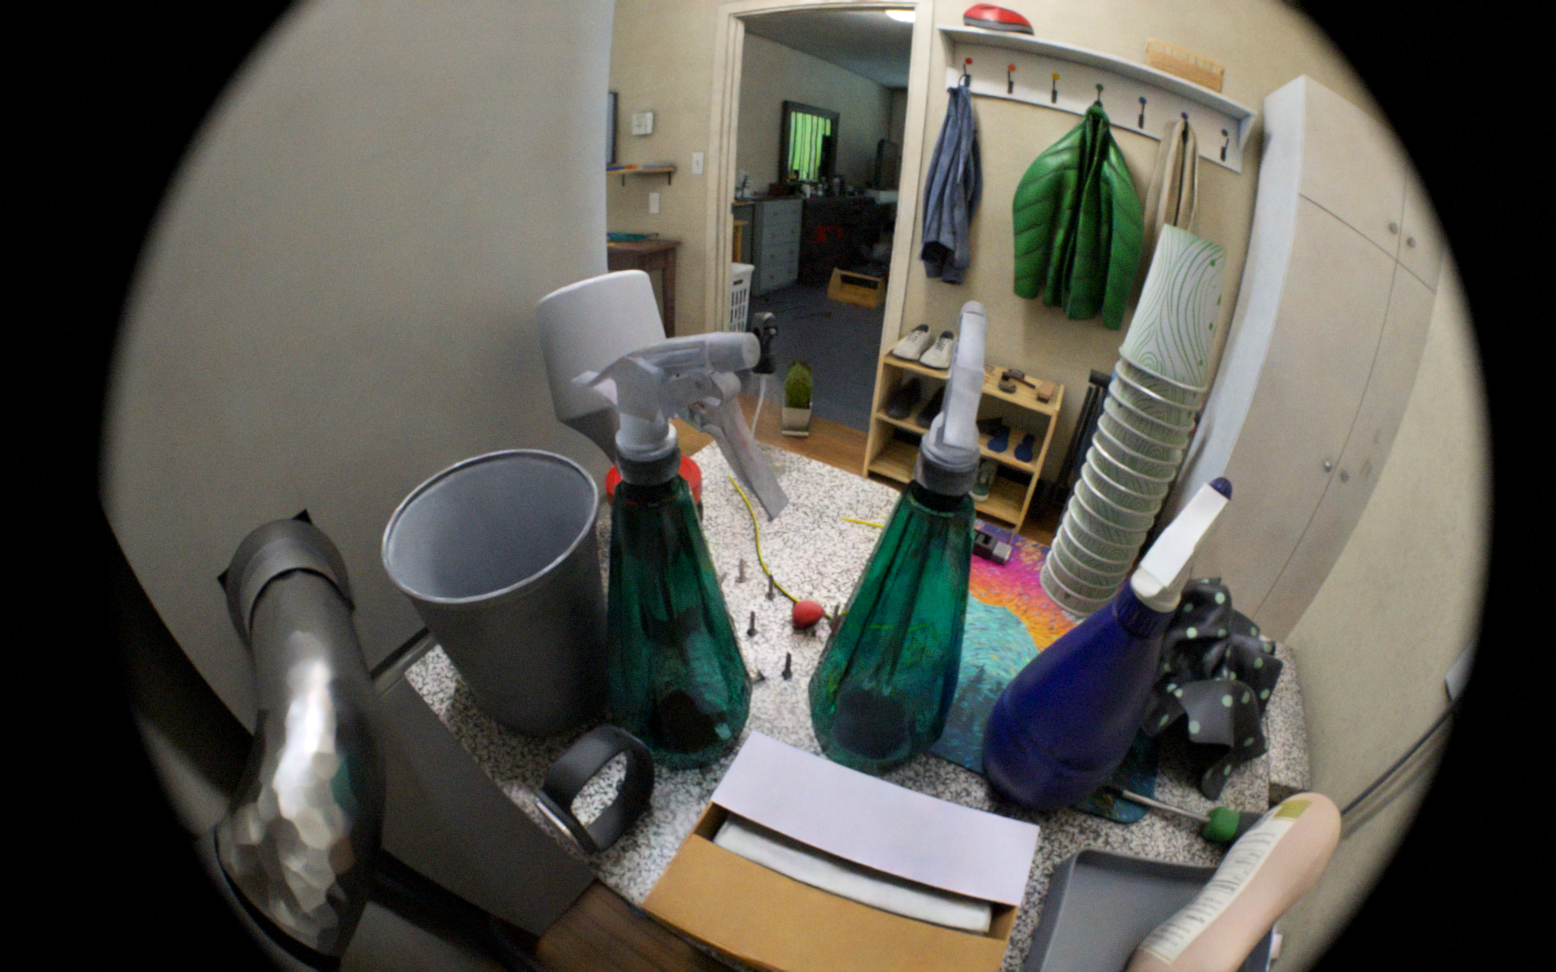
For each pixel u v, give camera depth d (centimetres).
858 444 252.0
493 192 35.3
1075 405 196.3
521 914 67.5
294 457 26.9
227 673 21.6
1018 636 41.4
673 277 262.0
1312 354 95.6
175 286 12.3
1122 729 23.0
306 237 21.7
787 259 469.5
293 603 22.7
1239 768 28.2
